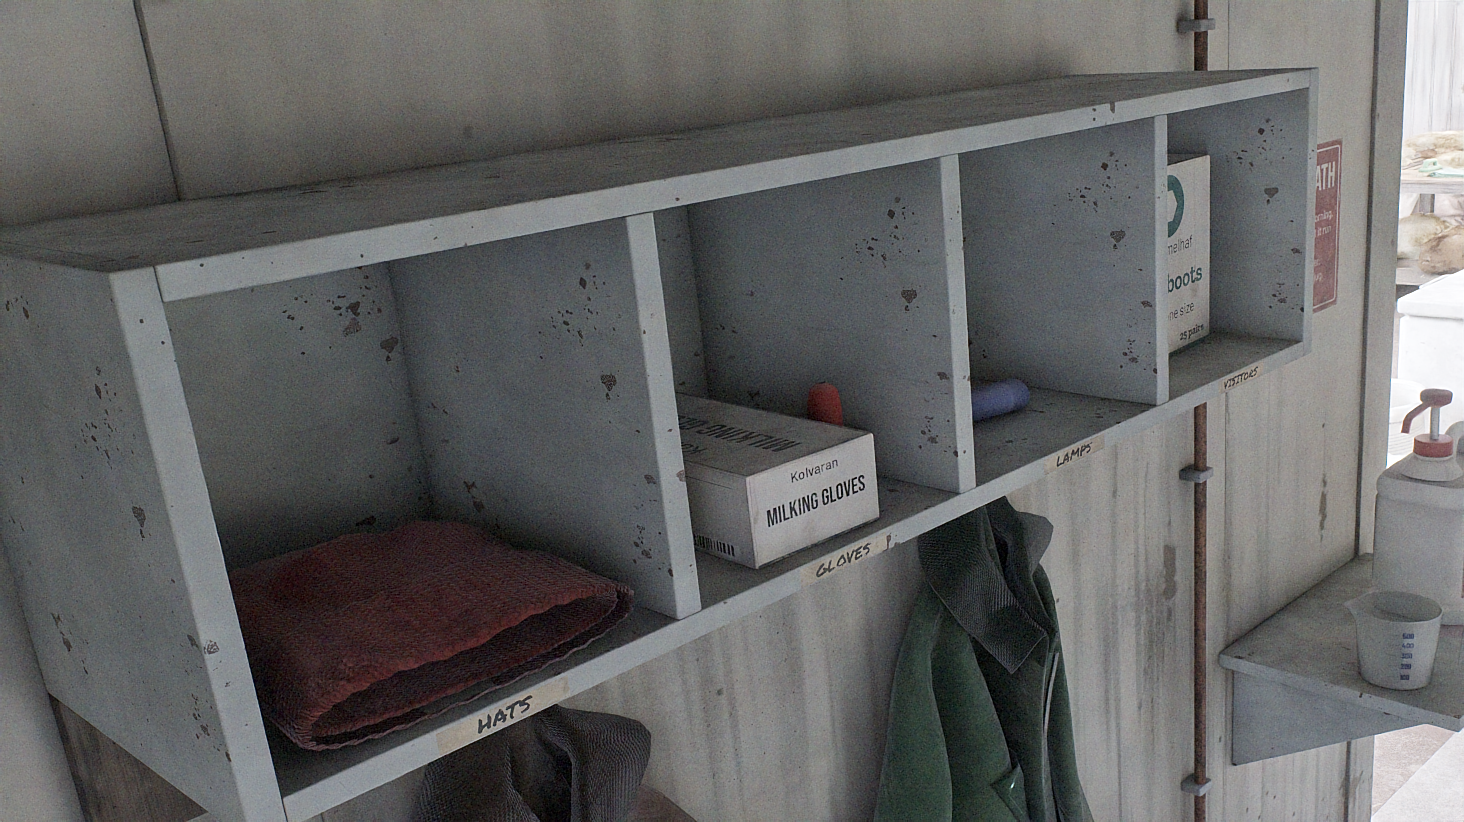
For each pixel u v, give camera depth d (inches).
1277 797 81.64
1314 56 69.88
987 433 43.14
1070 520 60.86
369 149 35.02
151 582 24.34
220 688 23.87
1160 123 42.00
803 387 40.95
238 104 32.54
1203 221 50.72
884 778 51.68
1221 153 51.36
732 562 34.40
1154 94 41.76
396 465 36.64
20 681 31.23
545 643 29.92
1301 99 48.74
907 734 50.58
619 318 29.52
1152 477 65.28
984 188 46.77
